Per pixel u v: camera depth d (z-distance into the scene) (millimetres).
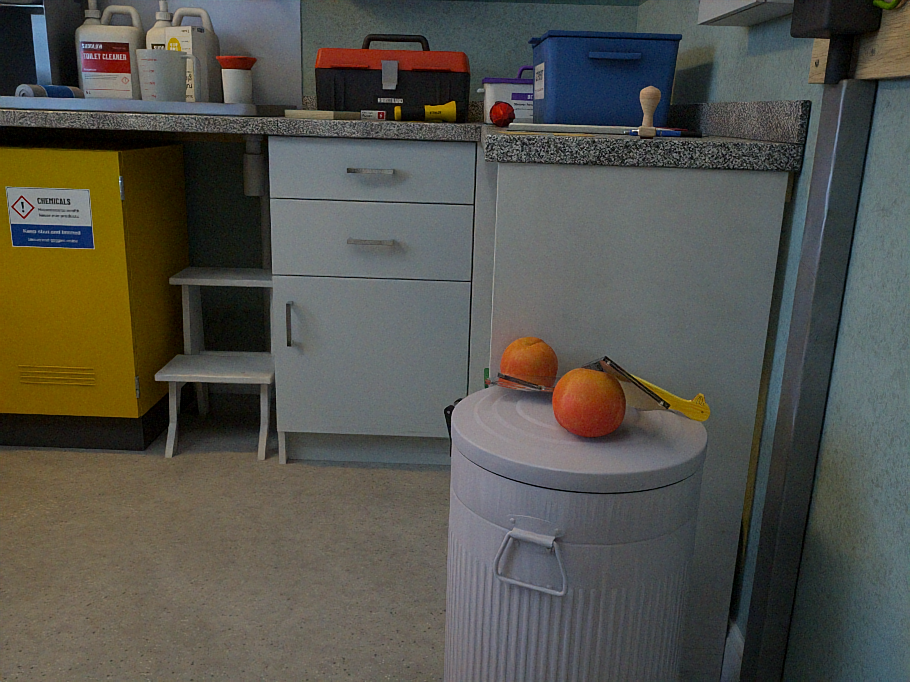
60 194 2051
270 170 1993
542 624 940
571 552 909
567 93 1612
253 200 2591
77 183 2043
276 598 1616
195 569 1707
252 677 1391
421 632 1525
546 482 893
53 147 2080
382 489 2092
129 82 2311
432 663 1441
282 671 1408
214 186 2582
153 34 2279
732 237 1199
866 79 952
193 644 1471
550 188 1186
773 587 1132
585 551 907
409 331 2093
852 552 979
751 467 1332
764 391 1286
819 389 1055
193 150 2554
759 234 1197
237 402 2668
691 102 1782
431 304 2073
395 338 2099
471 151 1970
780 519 1105
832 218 996
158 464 2195
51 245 2086
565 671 948
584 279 1221
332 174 1992
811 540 1095
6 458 2202
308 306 2081
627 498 894
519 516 917
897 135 909
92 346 2156
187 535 1840
